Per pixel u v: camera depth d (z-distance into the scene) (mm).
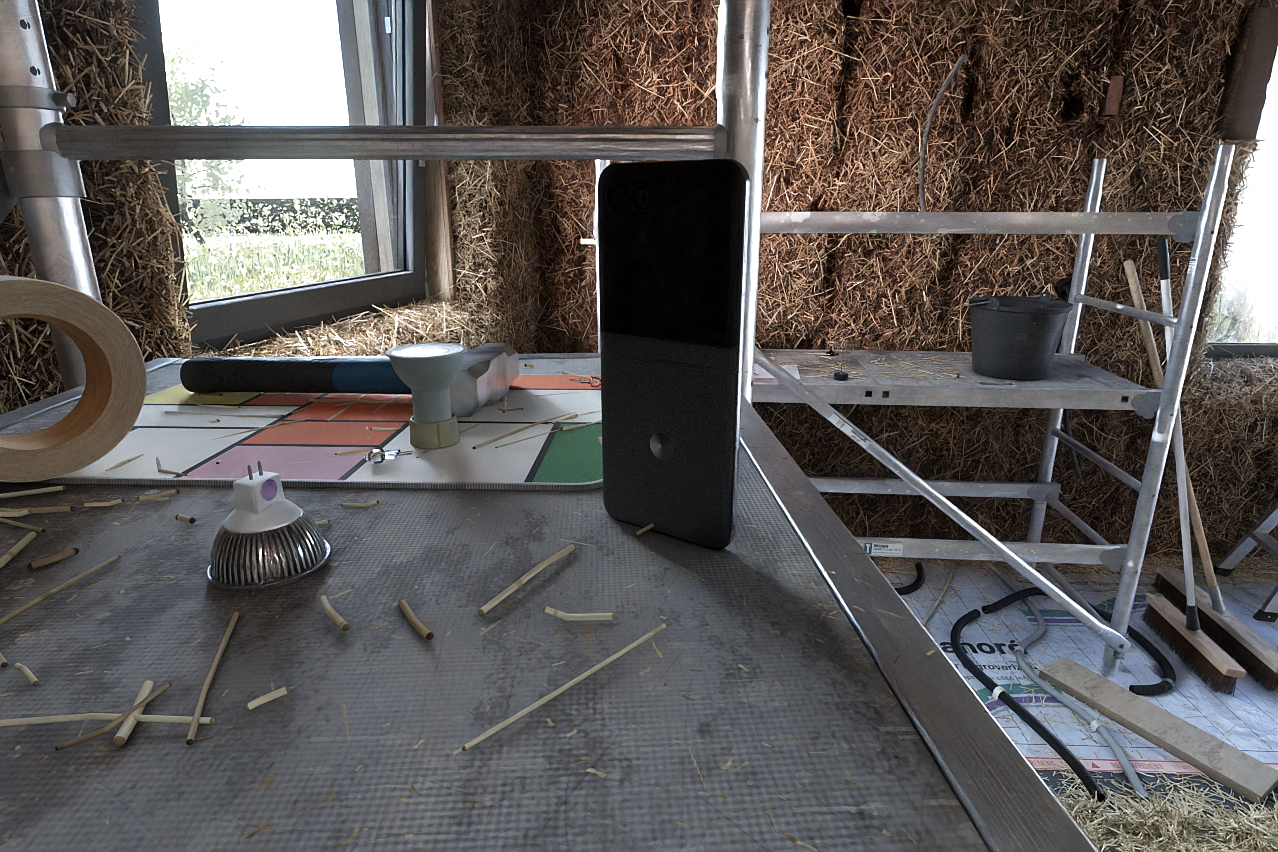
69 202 722
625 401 340
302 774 203
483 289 2516
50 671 247
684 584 304
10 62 669
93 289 754
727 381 306
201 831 184
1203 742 2060
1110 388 2212
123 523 362
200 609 285
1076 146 2663
